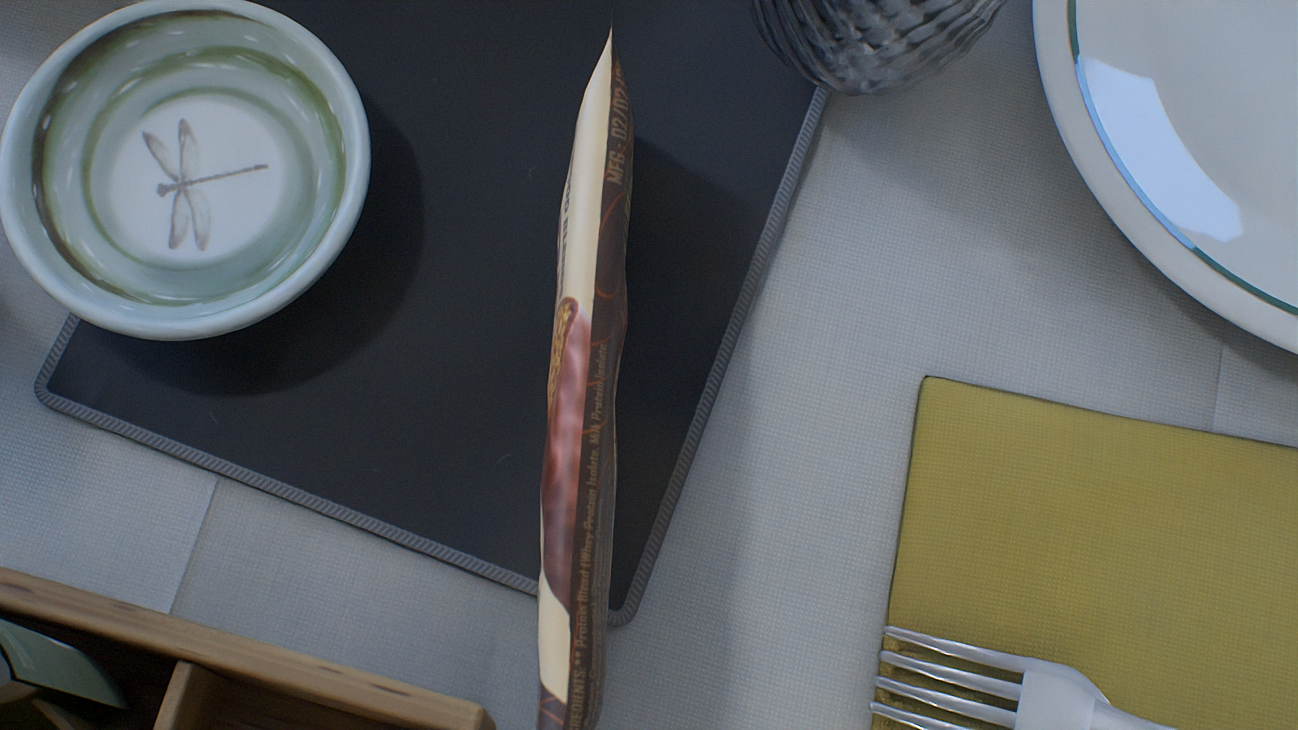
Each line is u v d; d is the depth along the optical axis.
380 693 0.336
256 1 0.440
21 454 0.401
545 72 0.436
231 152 0.416
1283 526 0.403
